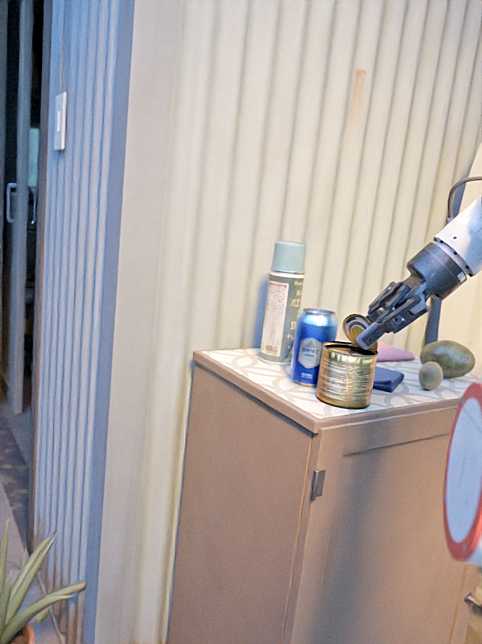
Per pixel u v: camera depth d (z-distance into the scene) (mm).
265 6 948
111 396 947
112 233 924
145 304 942
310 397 806
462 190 1341
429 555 940
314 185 1105
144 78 852
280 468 789
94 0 1014
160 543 1085
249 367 929
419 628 979
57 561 1318
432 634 1010
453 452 390
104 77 988
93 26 1022
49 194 1348
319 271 1145
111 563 1027
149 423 1014
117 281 906
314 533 750
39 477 1503
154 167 894
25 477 2007
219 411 936
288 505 774
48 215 1358
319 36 1020
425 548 928
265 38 957
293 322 945
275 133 1023
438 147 1256
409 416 806
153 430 1032
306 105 1045
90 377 1056
